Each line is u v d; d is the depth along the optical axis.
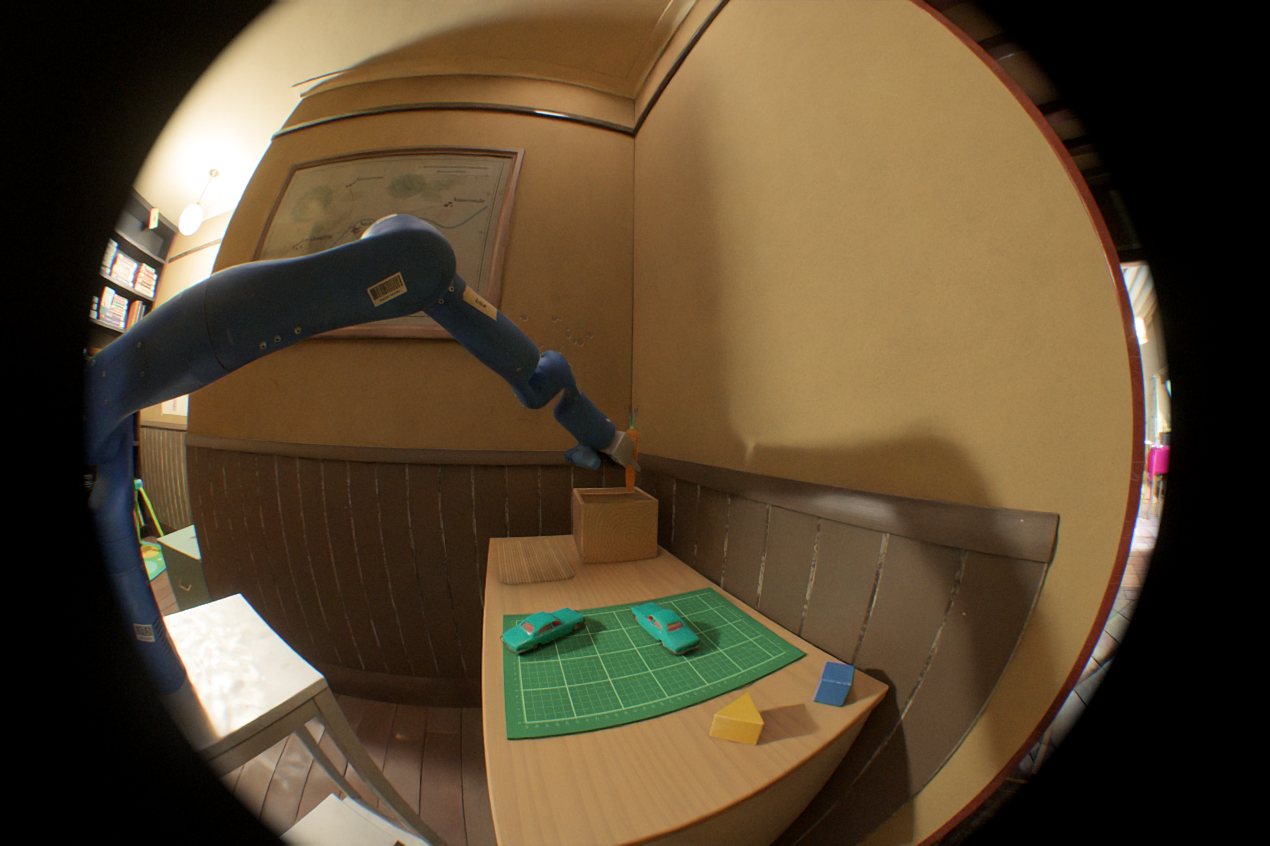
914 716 0.156
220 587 0.415
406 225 0.207
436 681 0.735
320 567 0.636
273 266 0.133
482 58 0.734
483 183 0.842
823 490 0.364
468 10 0.451
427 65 0.672
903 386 0.272
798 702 0.226
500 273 0.857
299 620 0.571
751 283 0.511
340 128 0.603
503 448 0.879
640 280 0.979
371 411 0.741
